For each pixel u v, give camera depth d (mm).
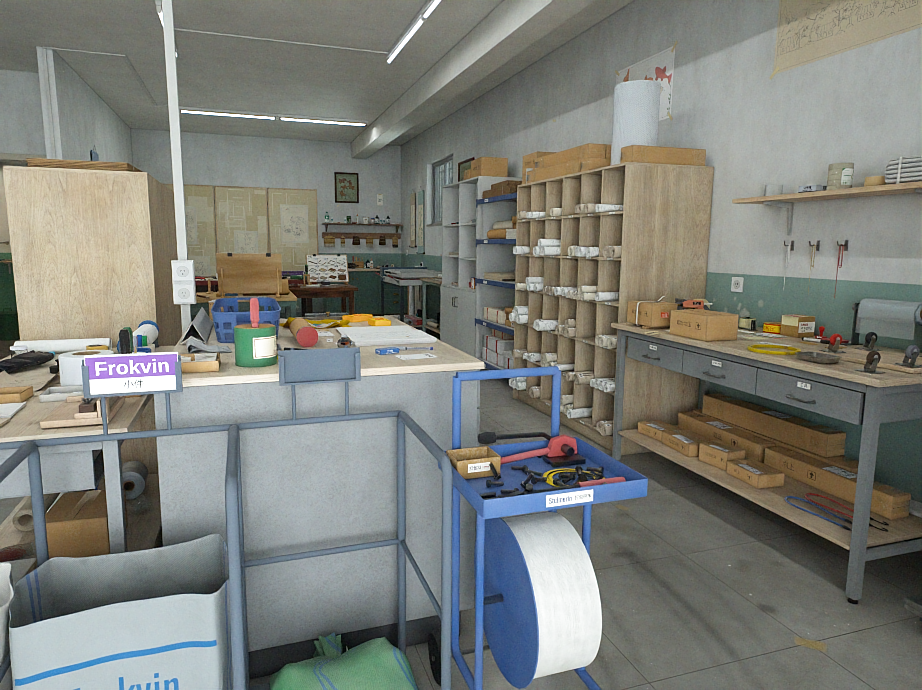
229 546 1220
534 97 5887
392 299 10575
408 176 10386
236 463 1319
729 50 3556
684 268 3731
